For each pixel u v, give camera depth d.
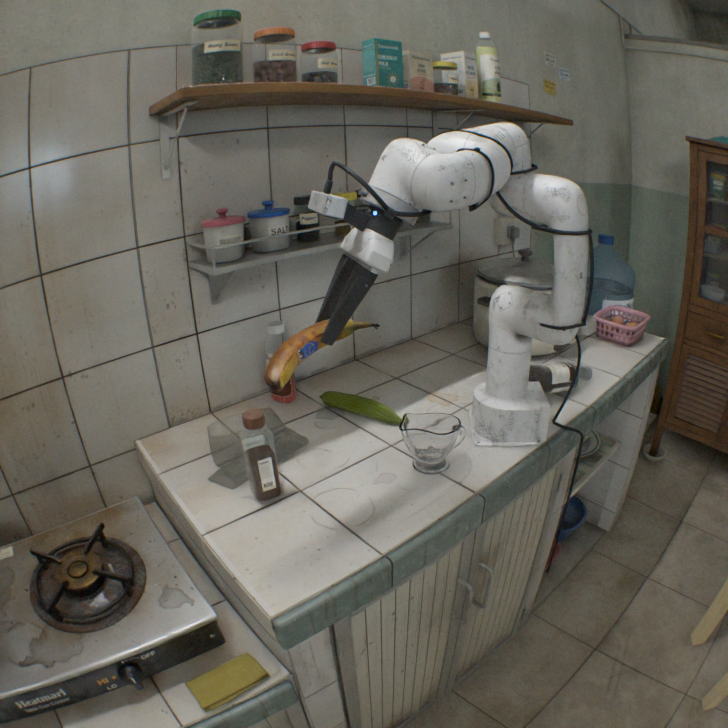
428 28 1.114
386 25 1.032
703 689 0.924
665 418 1.996
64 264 0.762
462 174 0.567
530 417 0.875
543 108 1.538
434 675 0.987
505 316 0.830
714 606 1.053
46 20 0.551
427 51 1.140
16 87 0.571
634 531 1.688
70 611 0.591
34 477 0.814
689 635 1.150
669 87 1.805
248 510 0.764
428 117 1.206
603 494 1.622
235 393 1.092
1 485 0.762
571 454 1.033
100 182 0.758
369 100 0.956
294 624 0.565
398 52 0.928
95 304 0.826
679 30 2.565
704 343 1.749
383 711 0.894
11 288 0.701
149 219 0.848
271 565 0.653
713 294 1.665
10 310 0.710
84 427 0.872
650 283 2.325
